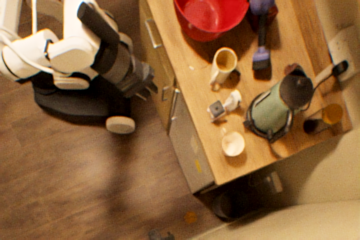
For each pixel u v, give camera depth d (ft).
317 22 3.027
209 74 3.260
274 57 3.306
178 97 3.992
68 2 1.753
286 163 4.816
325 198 4.182
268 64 3.058
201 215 6.335
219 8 3.137
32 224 6.024
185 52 3.211
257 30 3.214
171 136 5.672
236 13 2.966
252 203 6.413
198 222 6.346
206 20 3.170
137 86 2.284
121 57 2.000
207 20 3.172
